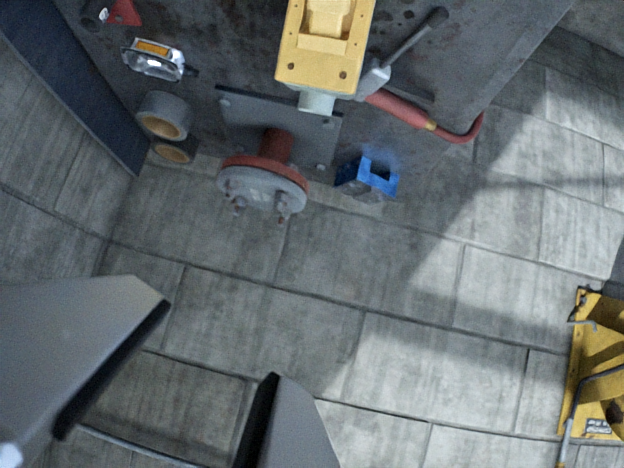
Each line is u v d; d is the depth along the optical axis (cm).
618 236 96.3
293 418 5.6
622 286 93.4
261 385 6.3
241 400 82.8
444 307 89.7
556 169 100.1
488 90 44.3
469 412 84.0
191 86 60.6
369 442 81.7
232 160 60.3
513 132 102.1
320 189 95.3
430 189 96.7
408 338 87.6
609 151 102.9
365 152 68.9
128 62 53.1
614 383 72.1
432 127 52.5
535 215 96.5
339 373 85.1
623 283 93.1
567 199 98.1
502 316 89.8
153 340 85.0
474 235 94.3
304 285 89.6
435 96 48.5
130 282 5.8
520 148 101.0
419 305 89.6
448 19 35.7
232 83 57.3
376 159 70.5
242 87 57.8
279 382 6.2
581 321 83.9
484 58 39.4
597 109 106.4
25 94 50.5
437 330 88.3
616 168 101.6
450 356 87.0
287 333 86.7
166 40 49.8
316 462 5.0
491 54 38.5
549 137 102.5
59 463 76.6
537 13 31.3
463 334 88.3
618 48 111.4
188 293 87.8
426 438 82.8
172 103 64.5
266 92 57.7
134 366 83.3
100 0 38.8
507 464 81.3
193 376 83.5
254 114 63.0
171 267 89.1
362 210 94.5
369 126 60.1
